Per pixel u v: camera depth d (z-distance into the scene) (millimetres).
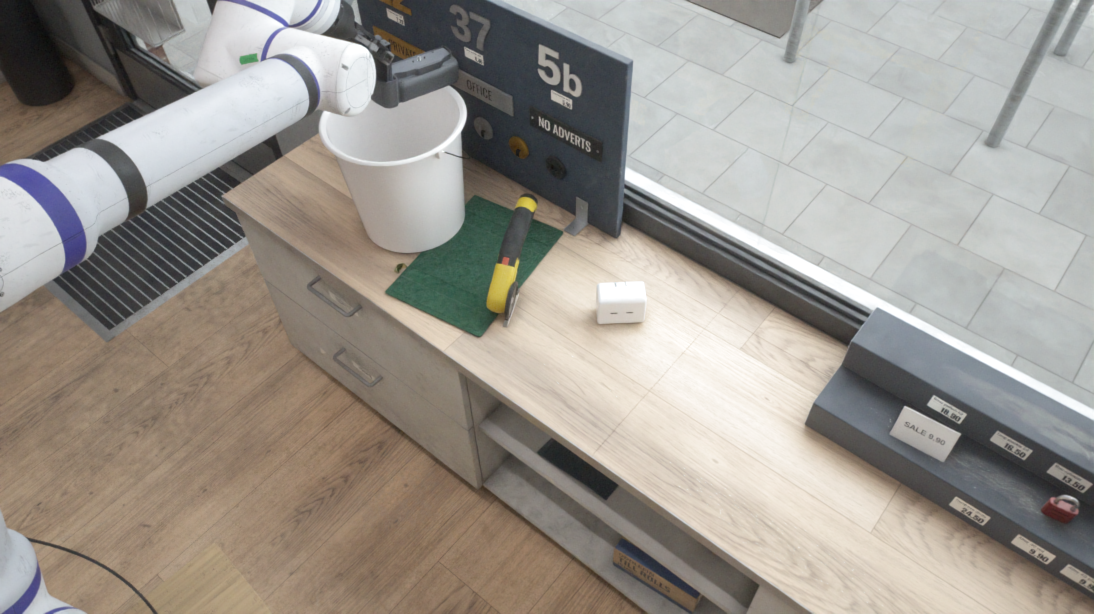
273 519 2050
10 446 2182
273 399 2271
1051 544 1254
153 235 2659
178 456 2162
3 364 2349
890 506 1369
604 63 1454
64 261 798
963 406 1335
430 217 1658
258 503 2077
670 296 1655
